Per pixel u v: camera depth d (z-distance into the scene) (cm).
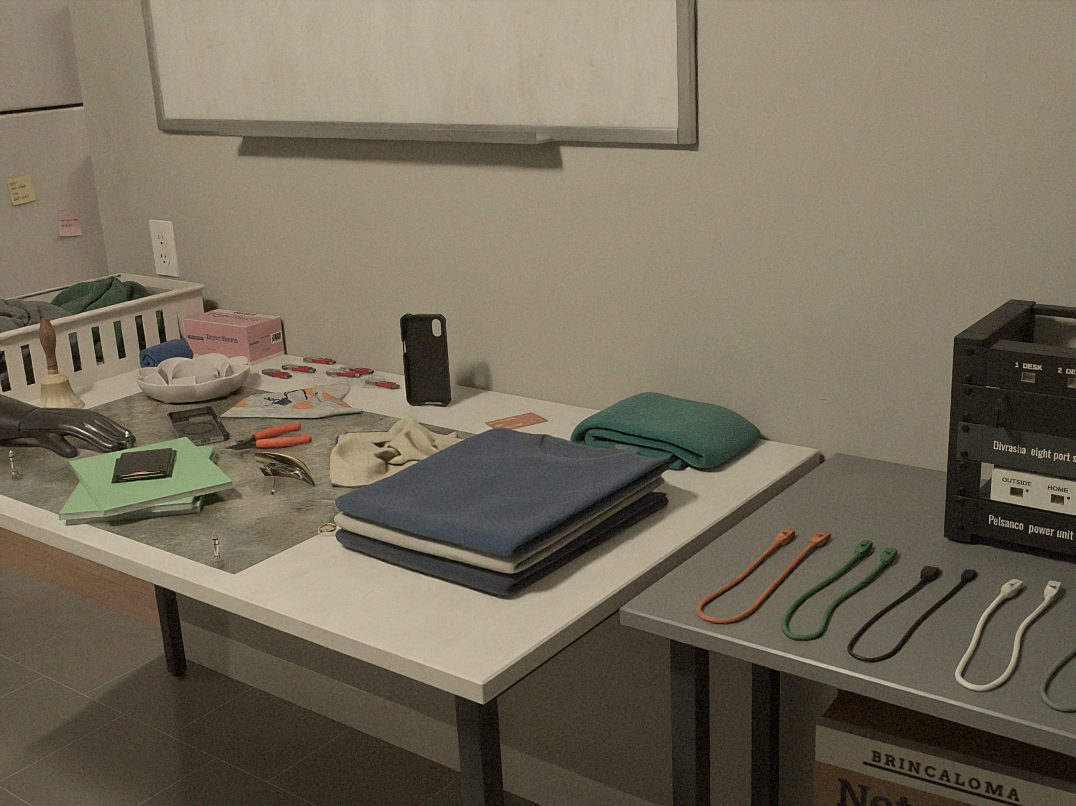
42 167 368.2
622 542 149.9
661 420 177.4
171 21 234.8
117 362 232.1
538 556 140.5
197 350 241.0
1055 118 147.3
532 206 197.1
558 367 202.7
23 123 361.4
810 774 194.5
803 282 172.7
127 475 169.0
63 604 324.0
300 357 238.5
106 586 333.3
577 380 201.1
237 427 199.1
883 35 156.8
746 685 197.3
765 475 168.6
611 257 190.7
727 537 149.9
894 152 160.1
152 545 155.5
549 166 193.1
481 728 128.1
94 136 260.6
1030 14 145.9
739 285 178.8
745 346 180.9
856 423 173.6
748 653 125.4
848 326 170.4
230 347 235.7
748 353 180.9
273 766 249.3
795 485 164.6
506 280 204.3
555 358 202.6
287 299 237.9
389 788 240.4
